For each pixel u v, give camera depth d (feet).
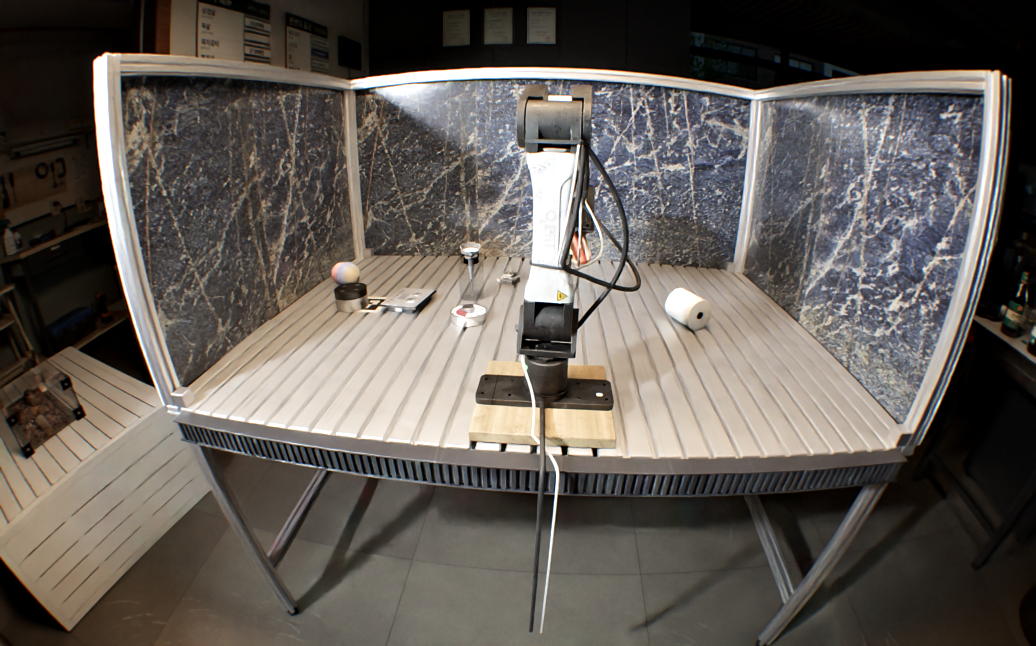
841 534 2.101
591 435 1.842
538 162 1.641
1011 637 1.676
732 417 2.020
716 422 1.990
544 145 1.647
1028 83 5.058
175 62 1.633
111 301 8.526
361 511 4.300
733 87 3.455
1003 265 8.369
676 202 4.141
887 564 3.145
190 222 2.147
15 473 2.293
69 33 4.972
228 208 2.492
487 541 4.022
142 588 2.898
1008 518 2.329
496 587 3.536
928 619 2.392
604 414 1.979
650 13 8.436
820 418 1.962
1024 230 11.985
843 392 2.172
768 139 3.477
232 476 4.570
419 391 2.257
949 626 2.210
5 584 2.128
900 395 1.854
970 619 2.148
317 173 3.623
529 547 3.956
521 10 8.733
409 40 9.239
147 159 1.704
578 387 2.128
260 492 4.395
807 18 10.331
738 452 1.798
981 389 4.789
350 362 2.526
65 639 2.024
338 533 3.999
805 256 3.002
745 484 1.721
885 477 1.644
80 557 2.469
